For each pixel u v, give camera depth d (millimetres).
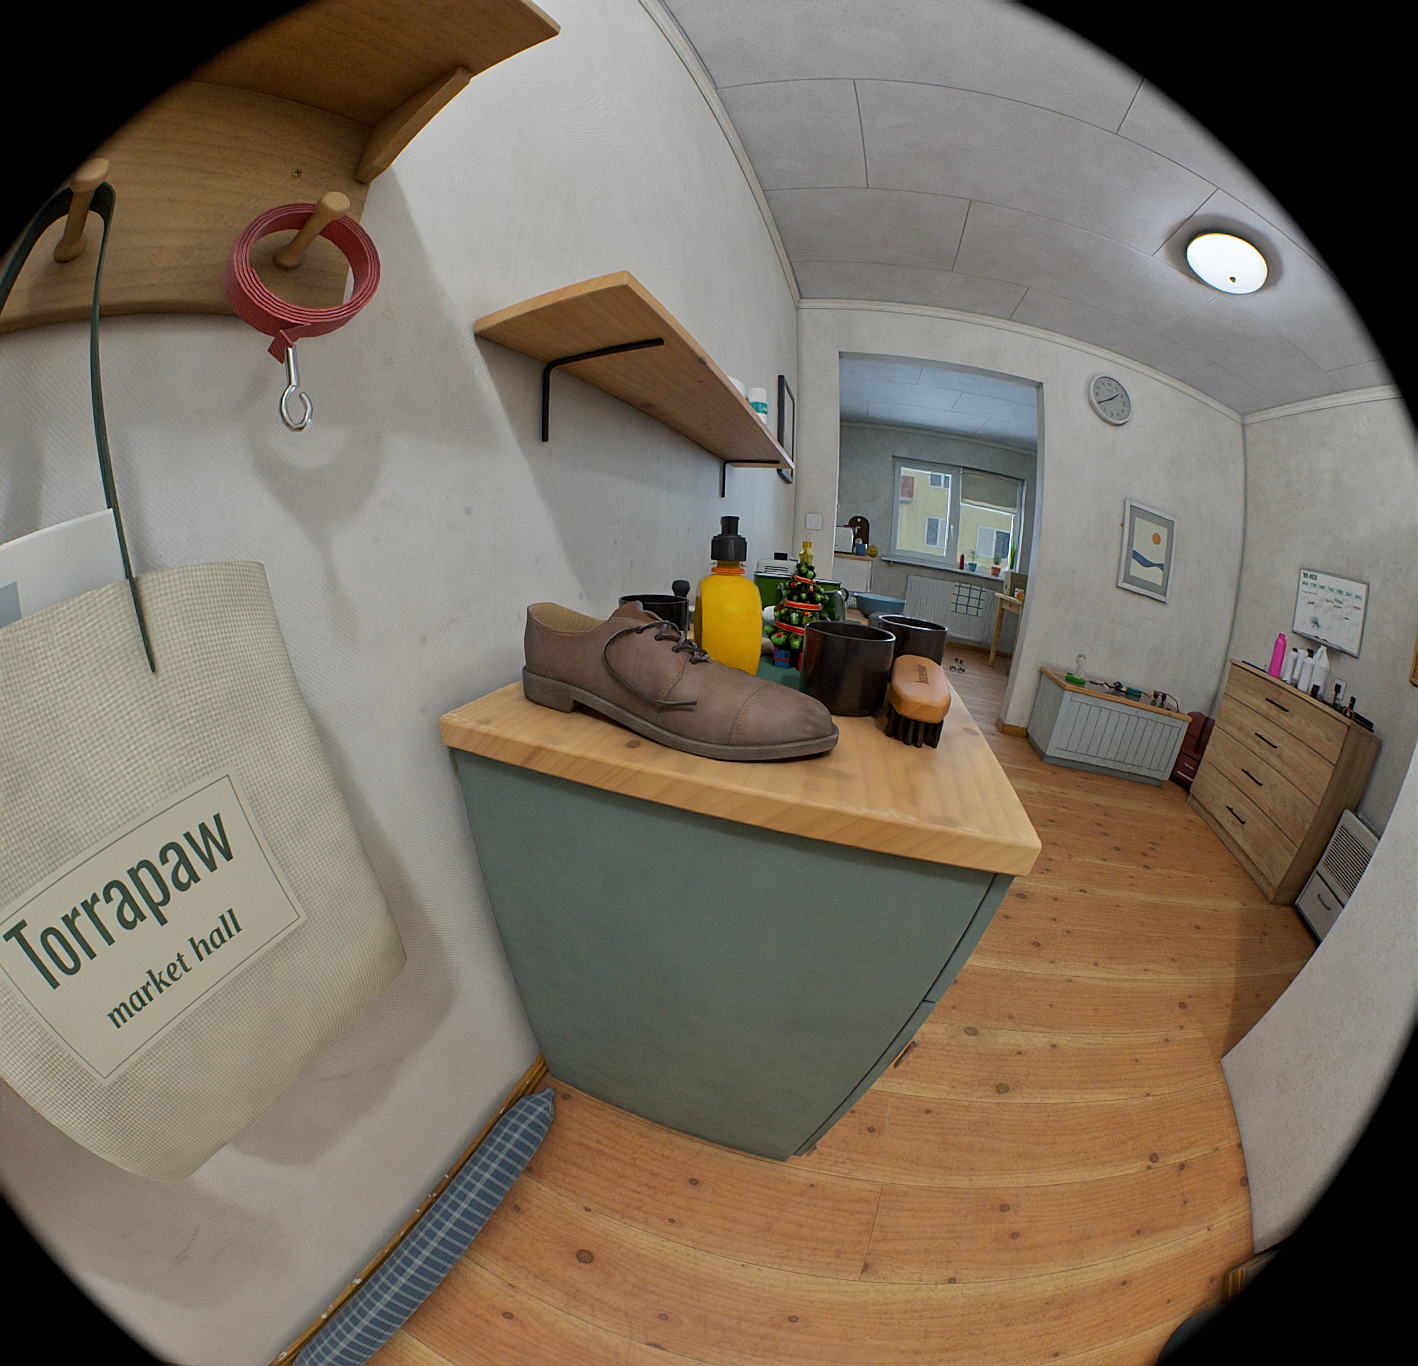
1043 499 1693
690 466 860
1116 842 1212
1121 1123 353
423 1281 241
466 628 419
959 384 2380
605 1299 292
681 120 393
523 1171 494
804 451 2158
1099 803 1482
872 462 4152
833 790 279
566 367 426
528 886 433
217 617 143
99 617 87
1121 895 958
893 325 1642
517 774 375
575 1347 204
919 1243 320
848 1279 293
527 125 190
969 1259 257
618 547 663
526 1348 189
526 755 348
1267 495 707
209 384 131
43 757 64
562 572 548
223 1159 142
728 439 808
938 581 4268
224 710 151
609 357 403
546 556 511
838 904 296
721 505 1093
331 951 209
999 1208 325
